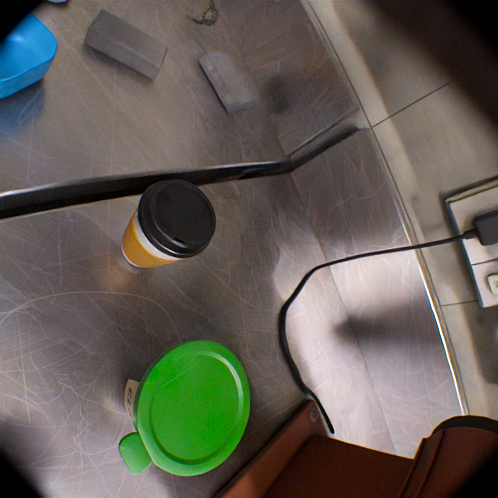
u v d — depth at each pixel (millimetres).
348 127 446
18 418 190
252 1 464
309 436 357
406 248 380
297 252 463
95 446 220
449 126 347
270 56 474
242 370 227
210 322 326
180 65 404
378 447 471
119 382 249
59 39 289
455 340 410
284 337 386
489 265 319
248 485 283
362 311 485
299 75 448
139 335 272
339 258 490
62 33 293
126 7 366
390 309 447
